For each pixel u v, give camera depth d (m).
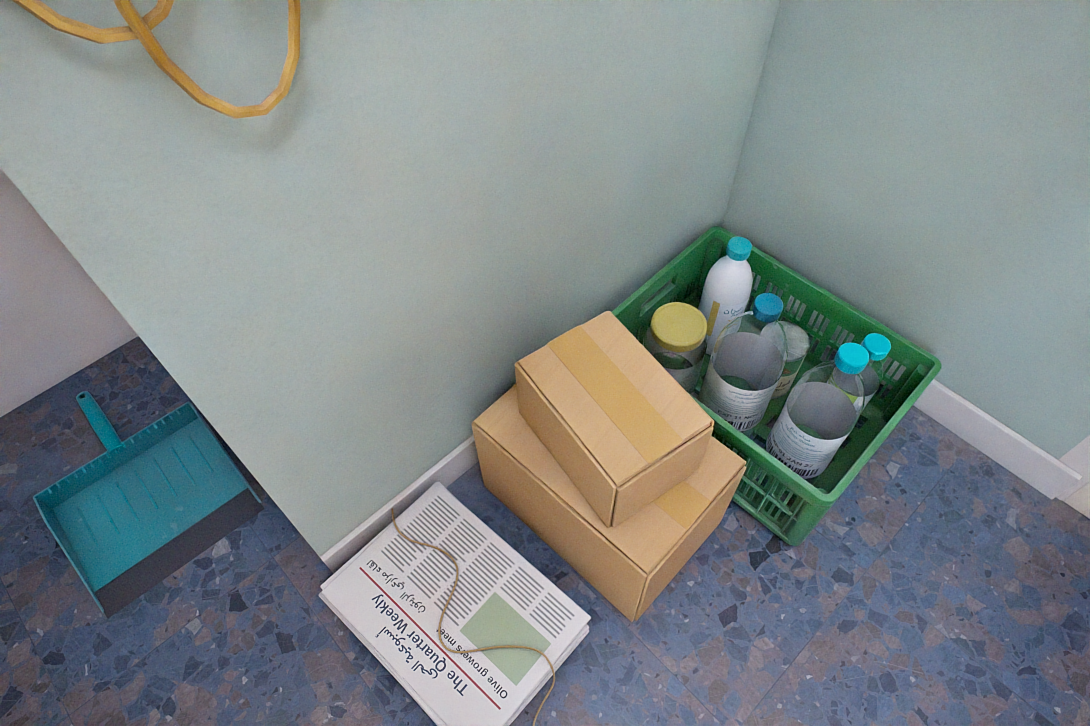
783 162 1.080
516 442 0.909
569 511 0.861
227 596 1.005
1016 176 0.837
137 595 1.007
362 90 0.560
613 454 0.762
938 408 1.123
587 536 0.872
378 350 0.778
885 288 1.075
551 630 0.910
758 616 0.976
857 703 0.912
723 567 1.015
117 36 0.398
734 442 0.956
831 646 0.952
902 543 1.030
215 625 0.982
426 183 0.673
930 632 0.960
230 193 0.533
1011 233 0.881
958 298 0.991
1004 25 0.756
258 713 0.918
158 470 1.115
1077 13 0.703
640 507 0.837
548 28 0.663
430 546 0.974
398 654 0.897
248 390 0.673
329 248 0.636
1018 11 0.739
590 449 0.766
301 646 0.964
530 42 0.657
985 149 0.845
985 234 0.907
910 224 0.979
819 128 0.998
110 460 1.100
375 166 0.616
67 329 1.170
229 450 1.137
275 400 0.709
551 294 0.976
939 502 1.065
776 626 0.968
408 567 0.960
